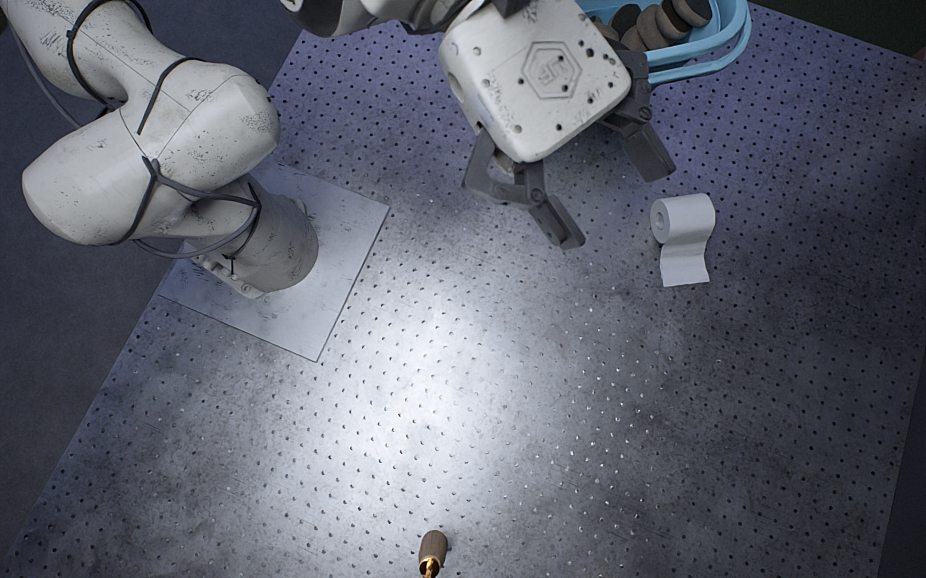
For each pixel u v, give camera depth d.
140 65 0.479
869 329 0.841
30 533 0.760
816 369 0.826
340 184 0.888
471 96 0.322
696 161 0.905
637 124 0.357
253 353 0.822
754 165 0.904
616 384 0.817
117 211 0.487
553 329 0.836
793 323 0.842
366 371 0.818
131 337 0.826
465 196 0.886
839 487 0.786
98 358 1.549
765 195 0.892
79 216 0.477
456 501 0.776
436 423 0.801
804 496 0.782
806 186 0.896
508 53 0.315
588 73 0.327
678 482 0.785
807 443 0.800
